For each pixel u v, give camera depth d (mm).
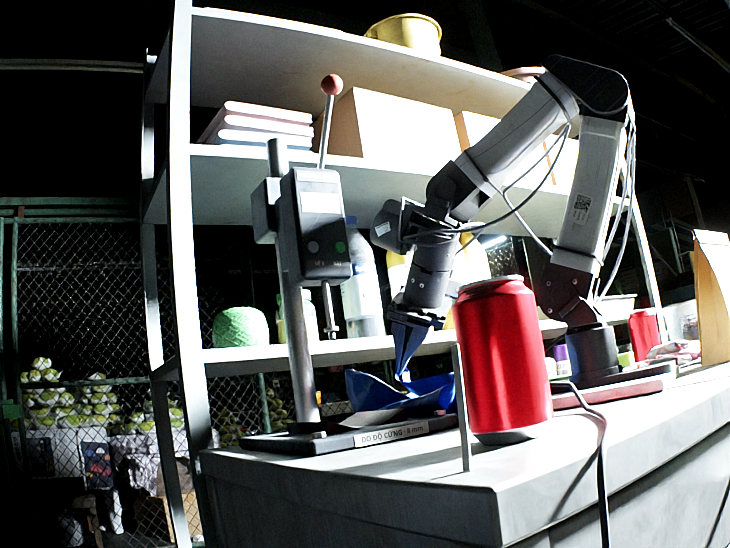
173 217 831
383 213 777
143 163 1178
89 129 6910
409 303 762
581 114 633
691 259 6915
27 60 2316
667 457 331
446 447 427
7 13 4109
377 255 6948
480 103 1497
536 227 1700
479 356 392
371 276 1173
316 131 1272
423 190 1232
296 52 1138
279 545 508
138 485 3113
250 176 1009
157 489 3244
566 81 633
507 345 385
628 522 306
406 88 1369
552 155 1500
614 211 1626
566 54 6654
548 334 1462
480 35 3271
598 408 490
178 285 812
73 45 5125
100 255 11005
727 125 5878
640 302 7187
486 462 318
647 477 327
